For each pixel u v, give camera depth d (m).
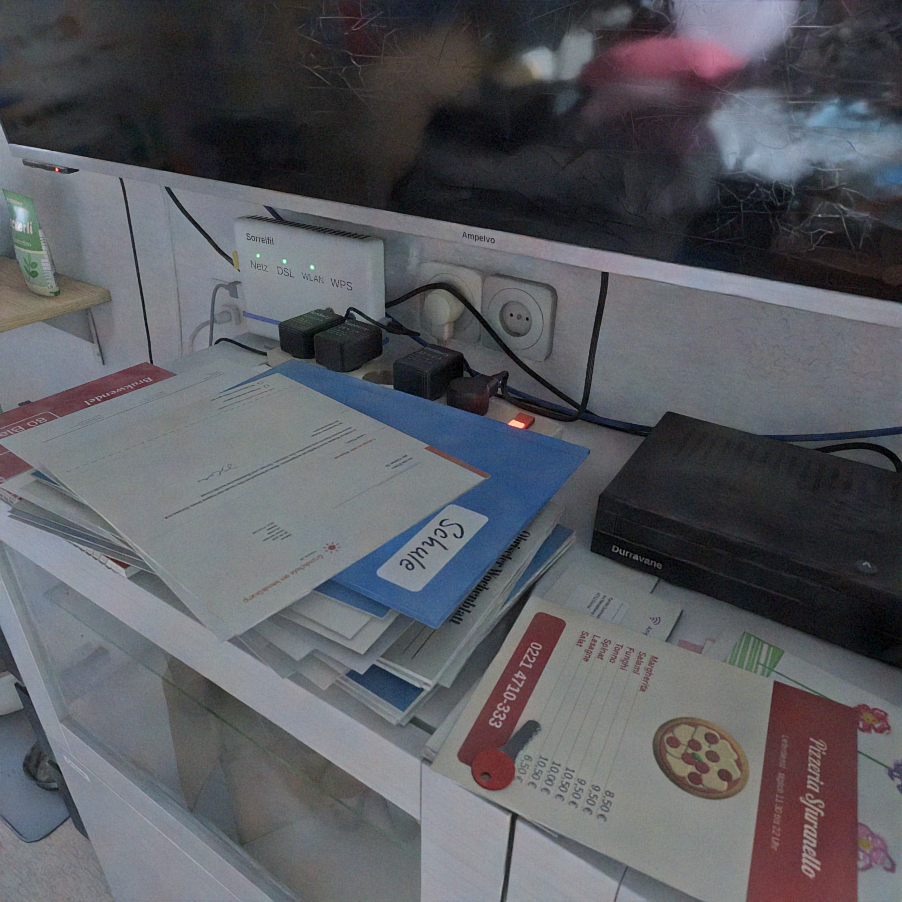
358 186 0.632
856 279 0.447
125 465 0.499
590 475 0.625
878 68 0.387
